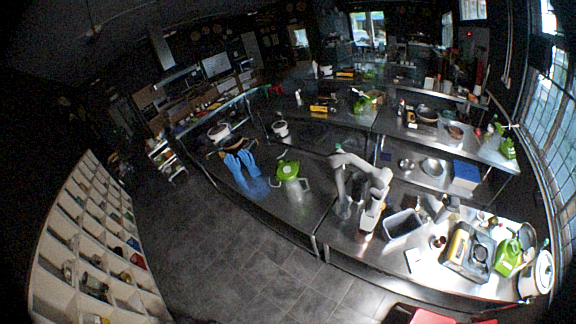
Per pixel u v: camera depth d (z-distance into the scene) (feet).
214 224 6.780
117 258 3.578
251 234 6.105
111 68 11.696
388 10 20.370
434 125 4.075
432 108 9.583
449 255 1.648
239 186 4.561
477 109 5.859
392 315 2.738
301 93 16.234
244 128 13.119
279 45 26.290
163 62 12.103
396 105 9.634
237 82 19.223
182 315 3.589
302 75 21.847
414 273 1.891
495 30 2.360
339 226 3.059
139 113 16.703
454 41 9.569
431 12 15.333
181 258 5.586
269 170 4.763
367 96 5.126
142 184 10.777
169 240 6.383
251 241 5.865
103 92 11.837
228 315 3.699
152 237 6.615
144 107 15.769
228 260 5.364
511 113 2.629
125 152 16.181
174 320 3.363
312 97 8.143
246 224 6.509
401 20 20.209
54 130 3.434
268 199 4.002
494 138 3.044
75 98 7.694
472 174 3.895
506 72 2.543
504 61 2.483
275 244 5.599
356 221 3.036
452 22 8.744
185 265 5.315
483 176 4.023
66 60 3.599
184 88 20.885
